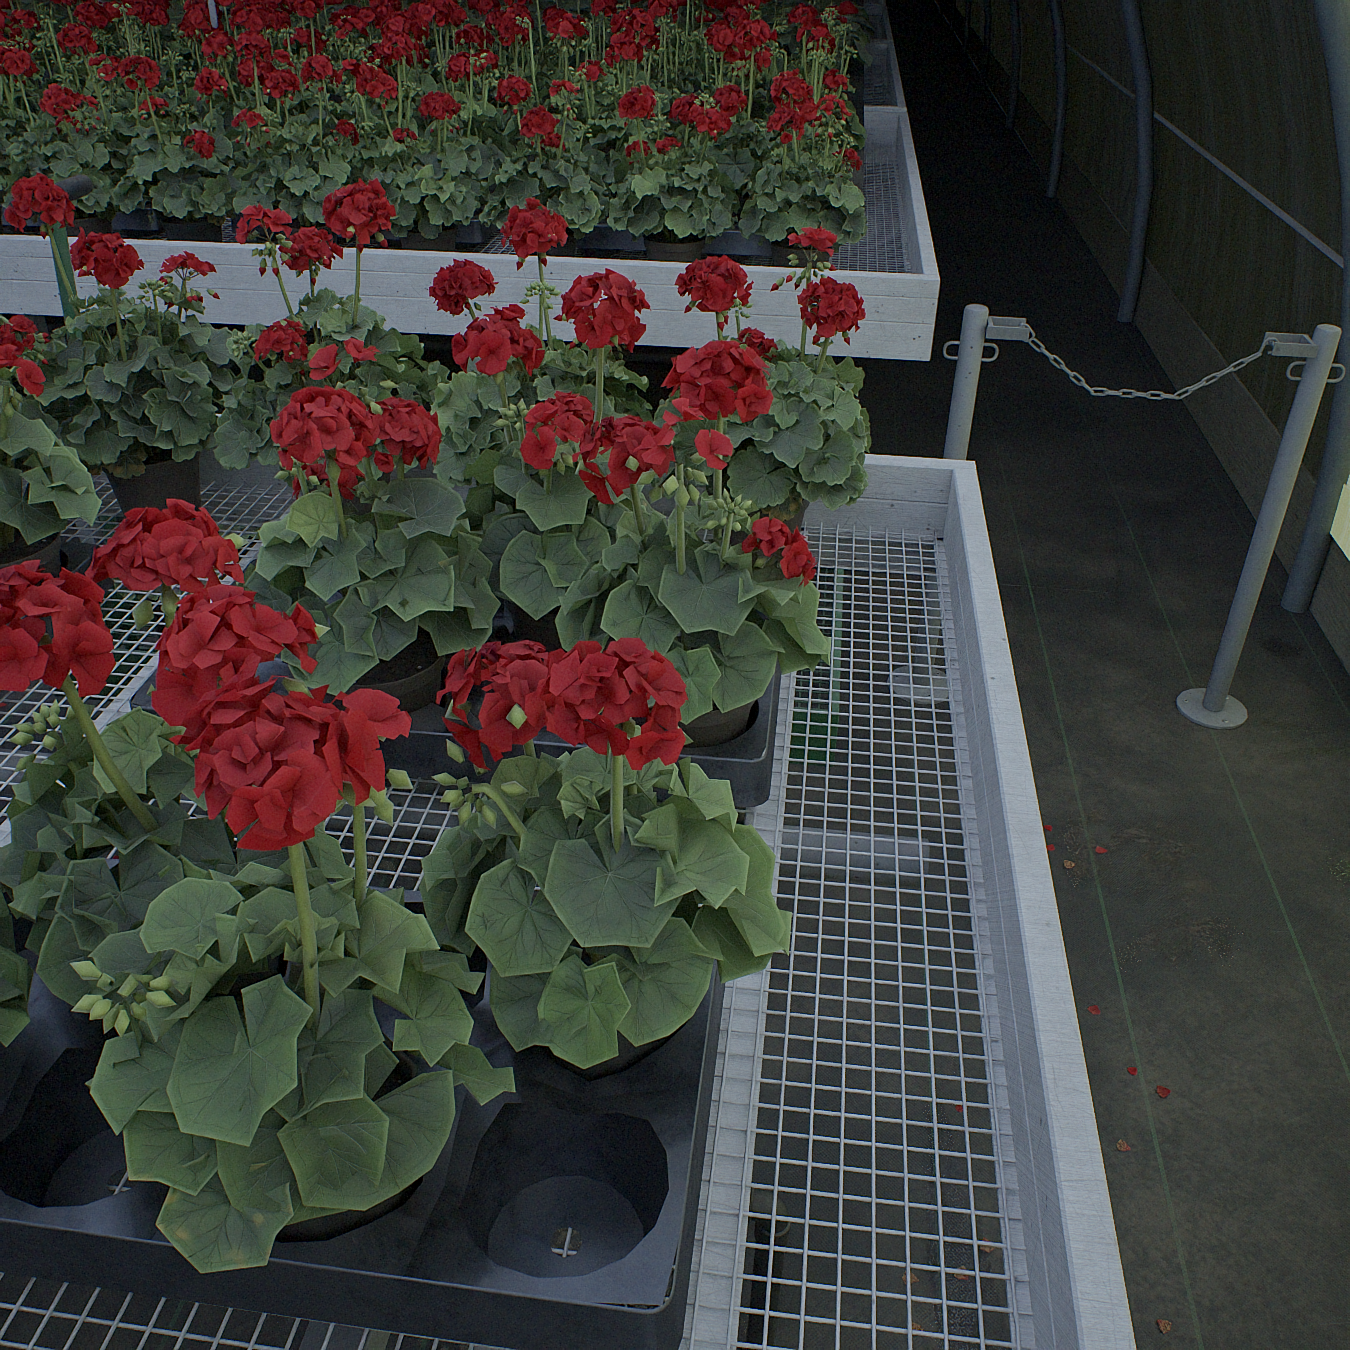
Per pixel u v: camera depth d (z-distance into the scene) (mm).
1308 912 1999
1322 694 2541
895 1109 1672
